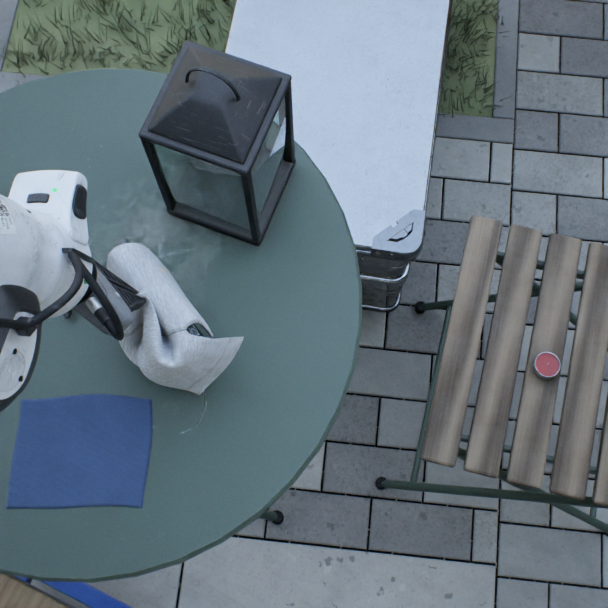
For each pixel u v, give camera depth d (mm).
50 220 746
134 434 1053
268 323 1097
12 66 2037
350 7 1671
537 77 2026
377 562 1693
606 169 1953
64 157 1169
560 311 1367
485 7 2089
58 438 1052
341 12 1667
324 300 1107
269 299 1107
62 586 1549
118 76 1207
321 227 1138
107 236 1134
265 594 1674
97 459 1044
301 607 1667
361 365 1814
